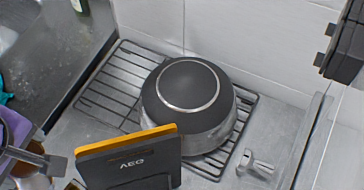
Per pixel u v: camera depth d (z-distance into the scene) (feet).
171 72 3.207
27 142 1.680
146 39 3.895
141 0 3.454
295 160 2.956
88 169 2.430
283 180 2.881
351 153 1.445
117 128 3.411
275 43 3.118
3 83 3.770
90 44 4.006
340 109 2.132
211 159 3.323
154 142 2.375
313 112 3.170
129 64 3.861
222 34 3.321
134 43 3.910
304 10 2.733
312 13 2.722
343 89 2.319
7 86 3.751
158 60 3.881
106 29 4.106
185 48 3.718
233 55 3.475
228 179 3.228
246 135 3.436
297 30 2.907
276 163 3.295
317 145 2.448
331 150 1.888
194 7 3.216
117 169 2.549
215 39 3.414
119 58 3.825
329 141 2.058
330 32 2.345
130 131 3.475
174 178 2.974
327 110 2.678
